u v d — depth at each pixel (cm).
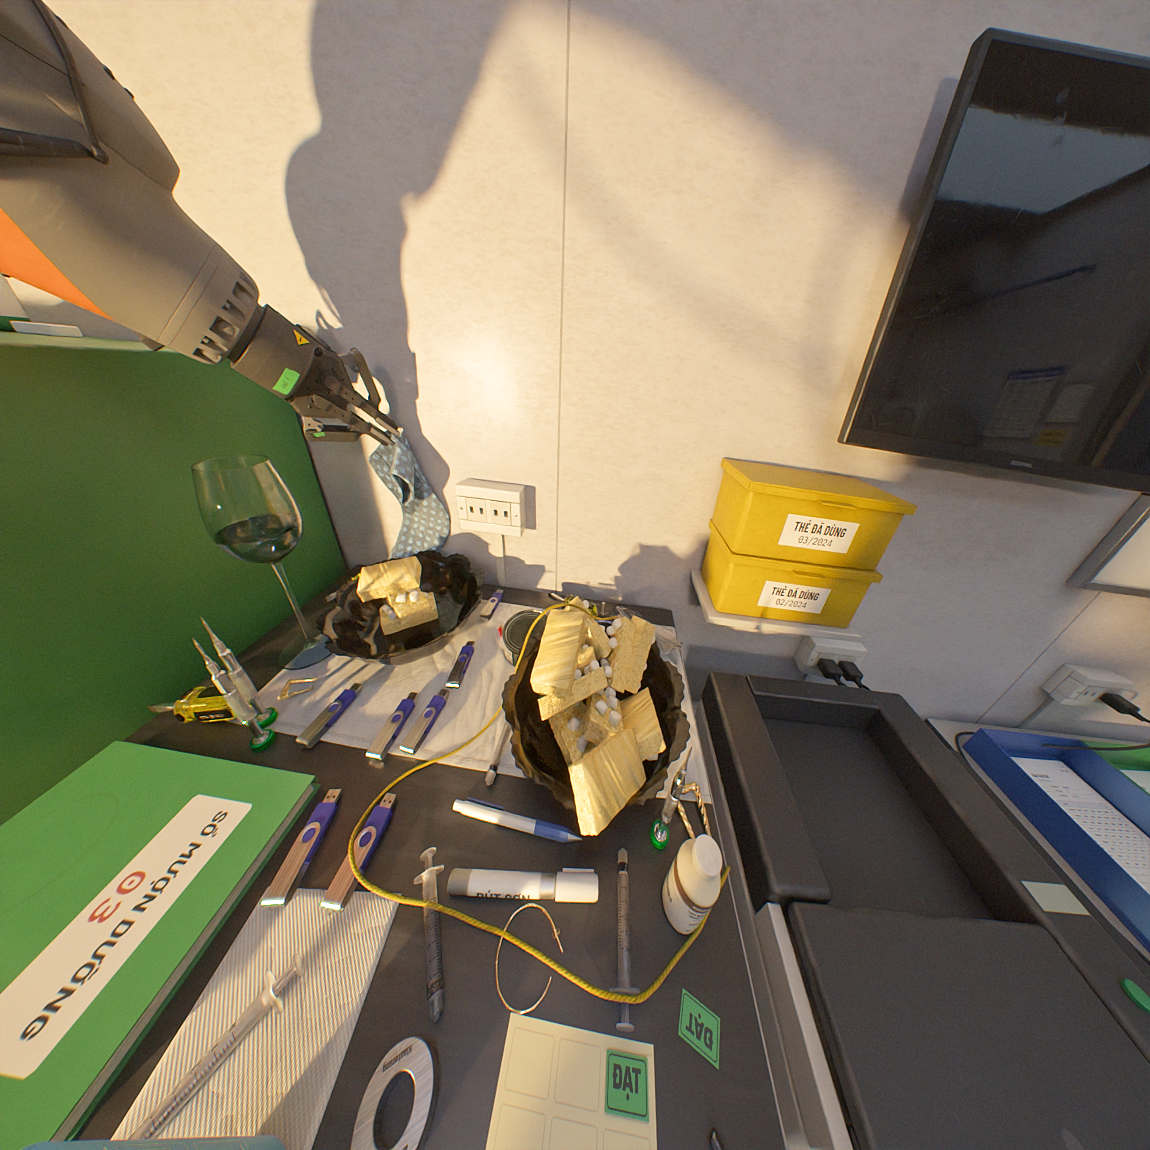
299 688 36.0
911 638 58.7
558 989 20.3
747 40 28.7
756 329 39.2
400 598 41.6
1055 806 47.4
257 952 19.8
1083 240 28.9
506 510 48.6
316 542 52.7
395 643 42.2
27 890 19.4
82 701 28.1
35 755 25.6
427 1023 18.6
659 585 57.4
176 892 20.5
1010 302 31.3
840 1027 20.6
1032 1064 19.7
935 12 26.9
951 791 35.1
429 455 49.7
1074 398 34.3
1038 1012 21.6
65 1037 15.5
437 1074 16.9
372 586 40.6
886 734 43.3
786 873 27.6
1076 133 26.2
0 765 23.9
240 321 26.6
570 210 35.4
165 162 21.2
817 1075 19.9
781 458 46.0
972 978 22.9
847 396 41.7
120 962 17.8
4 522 23.4
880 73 28.9
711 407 43.7
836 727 46.7
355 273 39.4
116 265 20.5
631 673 36.9
